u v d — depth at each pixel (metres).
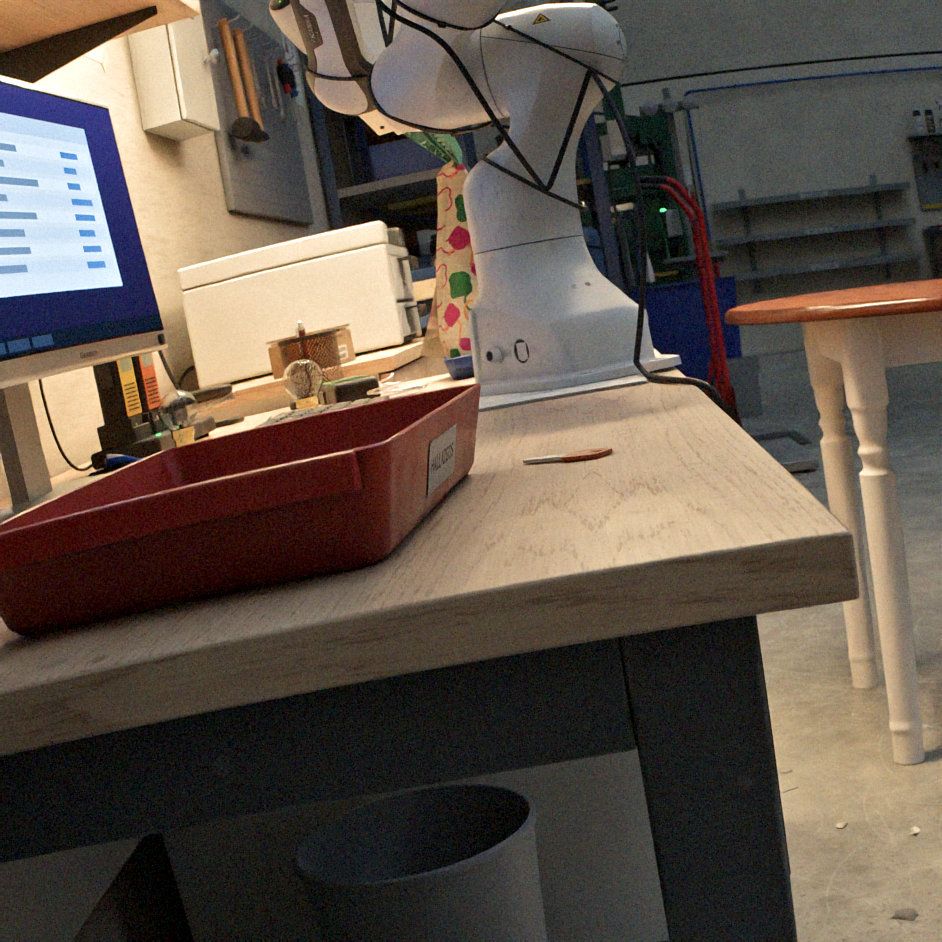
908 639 2.252
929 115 10.184
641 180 5.497
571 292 1.279
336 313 2.271
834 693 2.739
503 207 1.275
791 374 9.201
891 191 10.580
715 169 10.498
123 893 1.852
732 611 0.494
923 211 10.647
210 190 2.703
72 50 1.558
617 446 0.802
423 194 4.552
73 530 0.545
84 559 0.563
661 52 10.090
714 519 0.540
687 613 0.494
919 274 10.860
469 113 1.262
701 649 0.525
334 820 1.638
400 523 0.586
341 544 0.562
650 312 7.220
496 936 1.509
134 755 0.534
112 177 1.310
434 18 1.126
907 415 6.421
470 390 0.748
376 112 1.560
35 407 1.715
